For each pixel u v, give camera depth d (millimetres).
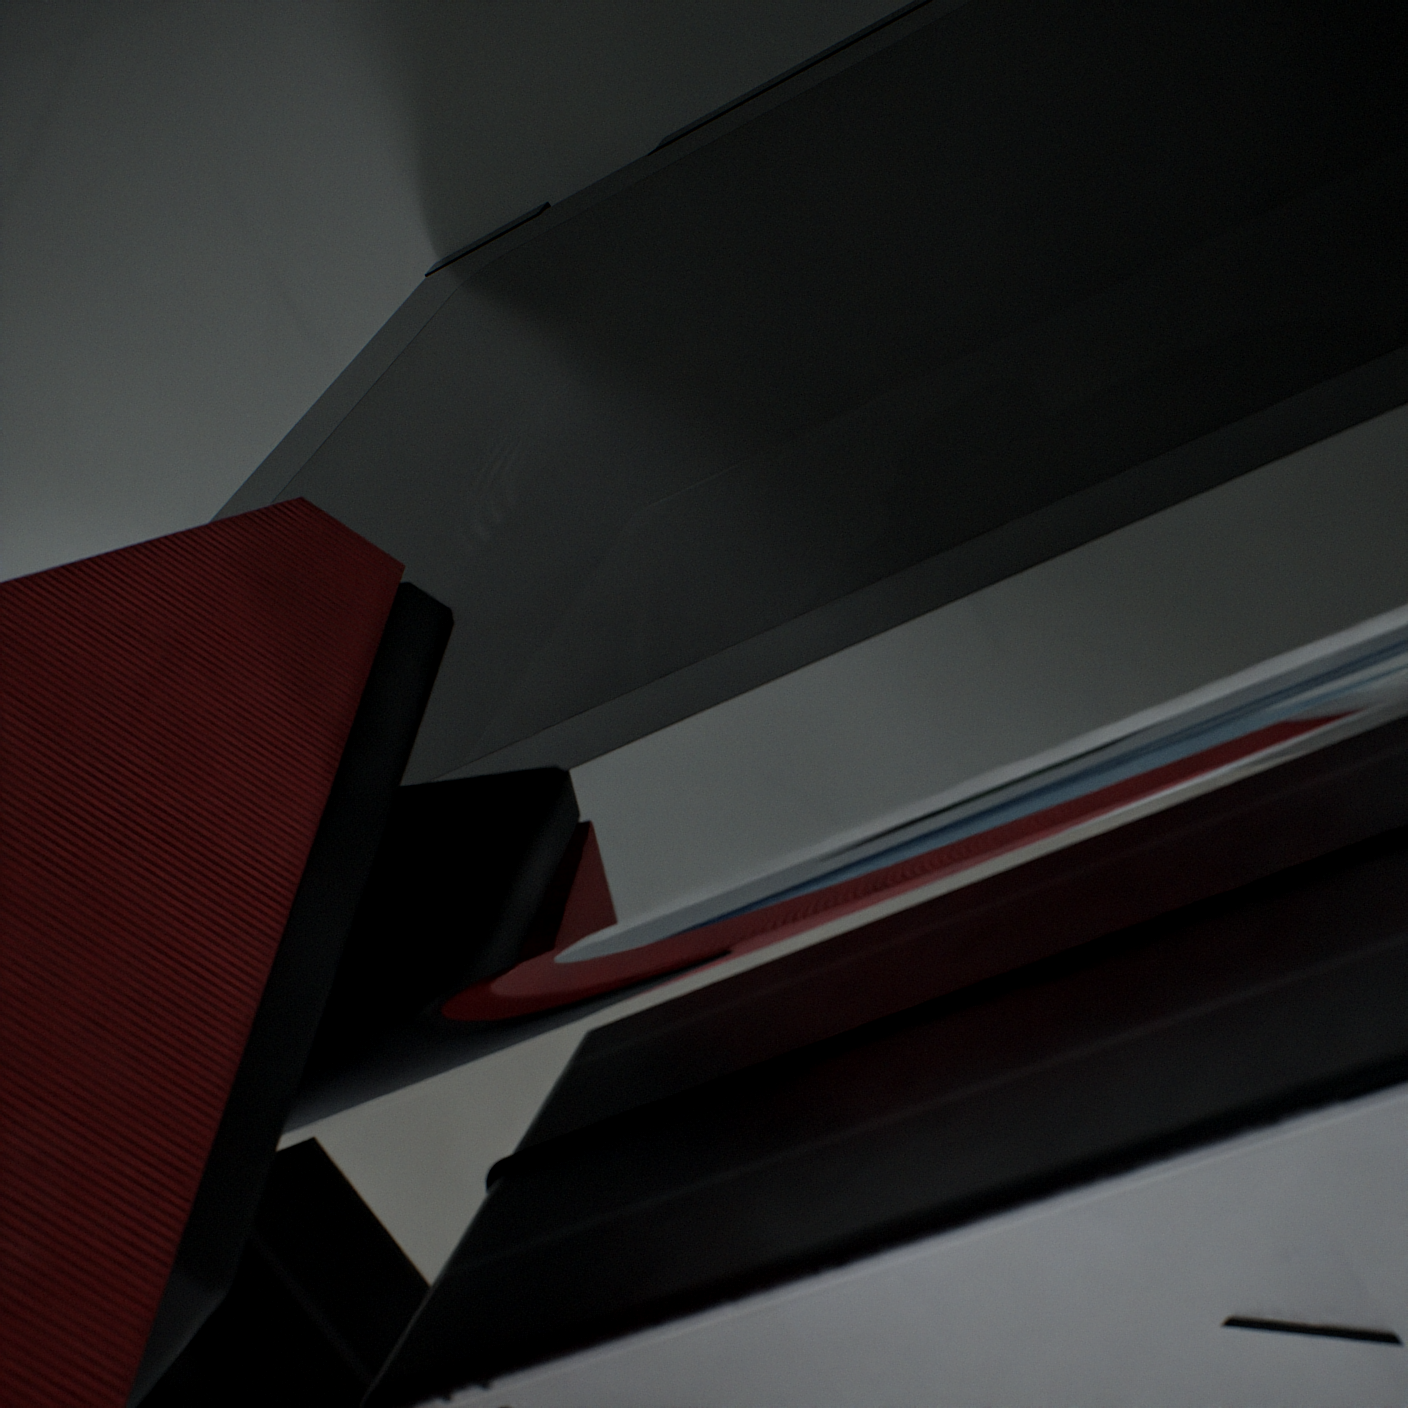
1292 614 79
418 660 103
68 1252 73
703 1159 84
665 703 98
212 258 174
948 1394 78
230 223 173
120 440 182
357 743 98
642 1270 81
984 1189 75
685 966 85
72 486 185
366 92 167
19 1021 78
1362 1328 74
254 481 153
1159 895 80
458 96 166
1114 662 82
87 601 93
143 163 173
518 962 88
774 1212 79
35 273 178
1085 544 90
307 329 175
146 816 87
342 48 166
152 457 182
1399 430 84
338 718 97
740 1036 85
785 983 84
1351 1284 73
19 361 181
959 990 83
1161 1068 75
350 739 98
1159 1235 73
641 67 162
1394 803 76
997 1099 78
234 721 93
